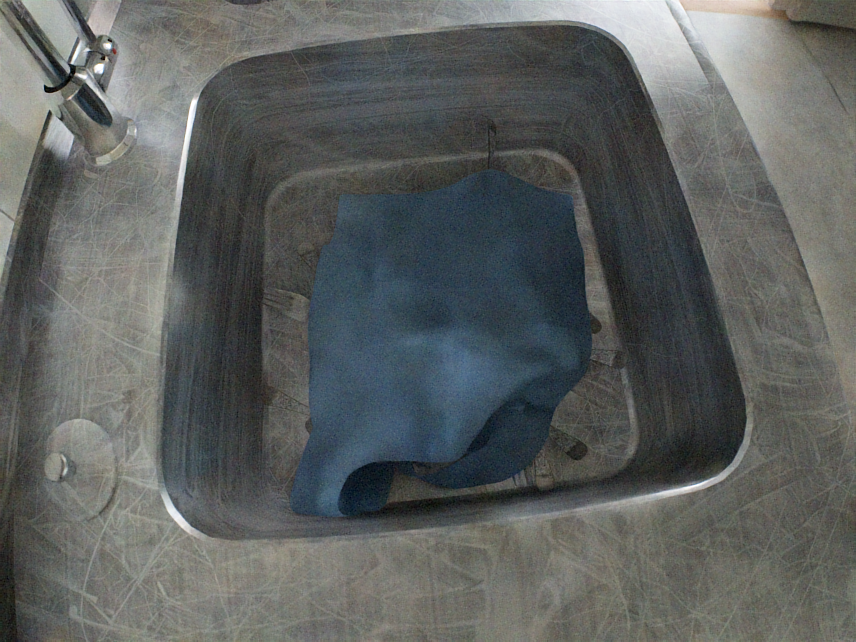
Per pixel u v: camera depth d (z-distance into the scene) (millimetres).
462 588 263
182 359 343
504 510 326
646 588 257
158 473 292
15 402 301
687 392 367
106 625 257
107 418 304
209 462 357
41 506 283
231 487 379
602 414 463
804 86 1540
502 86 481
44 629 254
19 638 249
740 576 255
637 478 387
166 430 308
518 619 256
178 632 256
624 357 472
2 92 300
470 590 263
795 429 283
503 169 561
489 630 254
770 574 253
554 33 425
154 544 275
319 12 429
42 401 309
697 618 248
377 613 260
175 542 276
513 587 262
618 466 444
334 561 271
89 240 353
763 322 309
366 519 366
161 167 373
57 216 362
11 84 310
